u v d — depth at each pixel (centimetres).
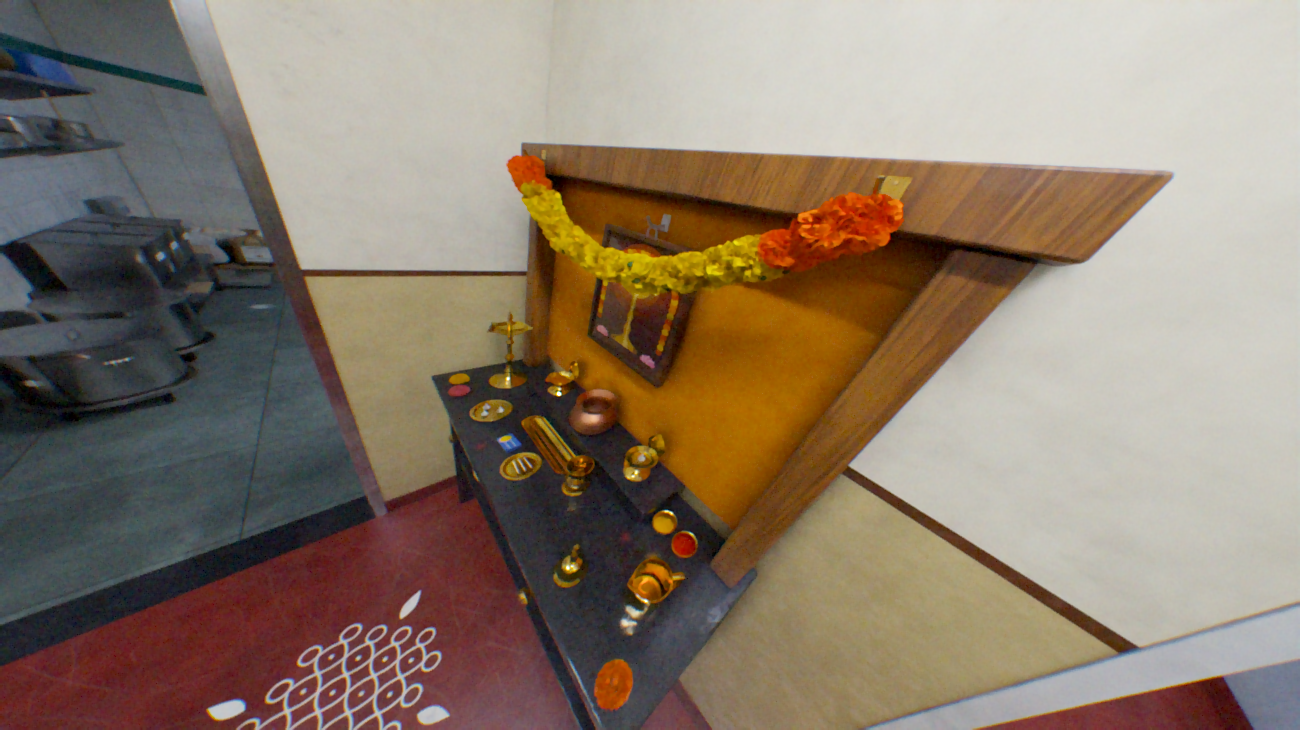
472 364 114.6
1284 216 21.5
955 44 30.6
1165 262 24.9
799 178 33.8
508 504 64.4
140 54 246.9
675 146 57.0
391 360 96.0
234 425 149.9
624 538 62.6
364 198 72.6
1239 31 21.4
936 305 29.4
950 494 37.7
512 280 106.5
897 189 28.0
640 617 49.8
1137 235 25.6
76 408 132.5
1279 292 22.1
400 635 95.8
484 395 93.9
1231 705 117.3
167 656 83.6
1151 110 24.1
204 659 84.4
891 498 42.4
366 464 109.5
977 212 24.9
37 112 195.5
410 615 100.3
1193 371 25.0
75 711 73.7
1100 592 30.7
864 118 36.7
